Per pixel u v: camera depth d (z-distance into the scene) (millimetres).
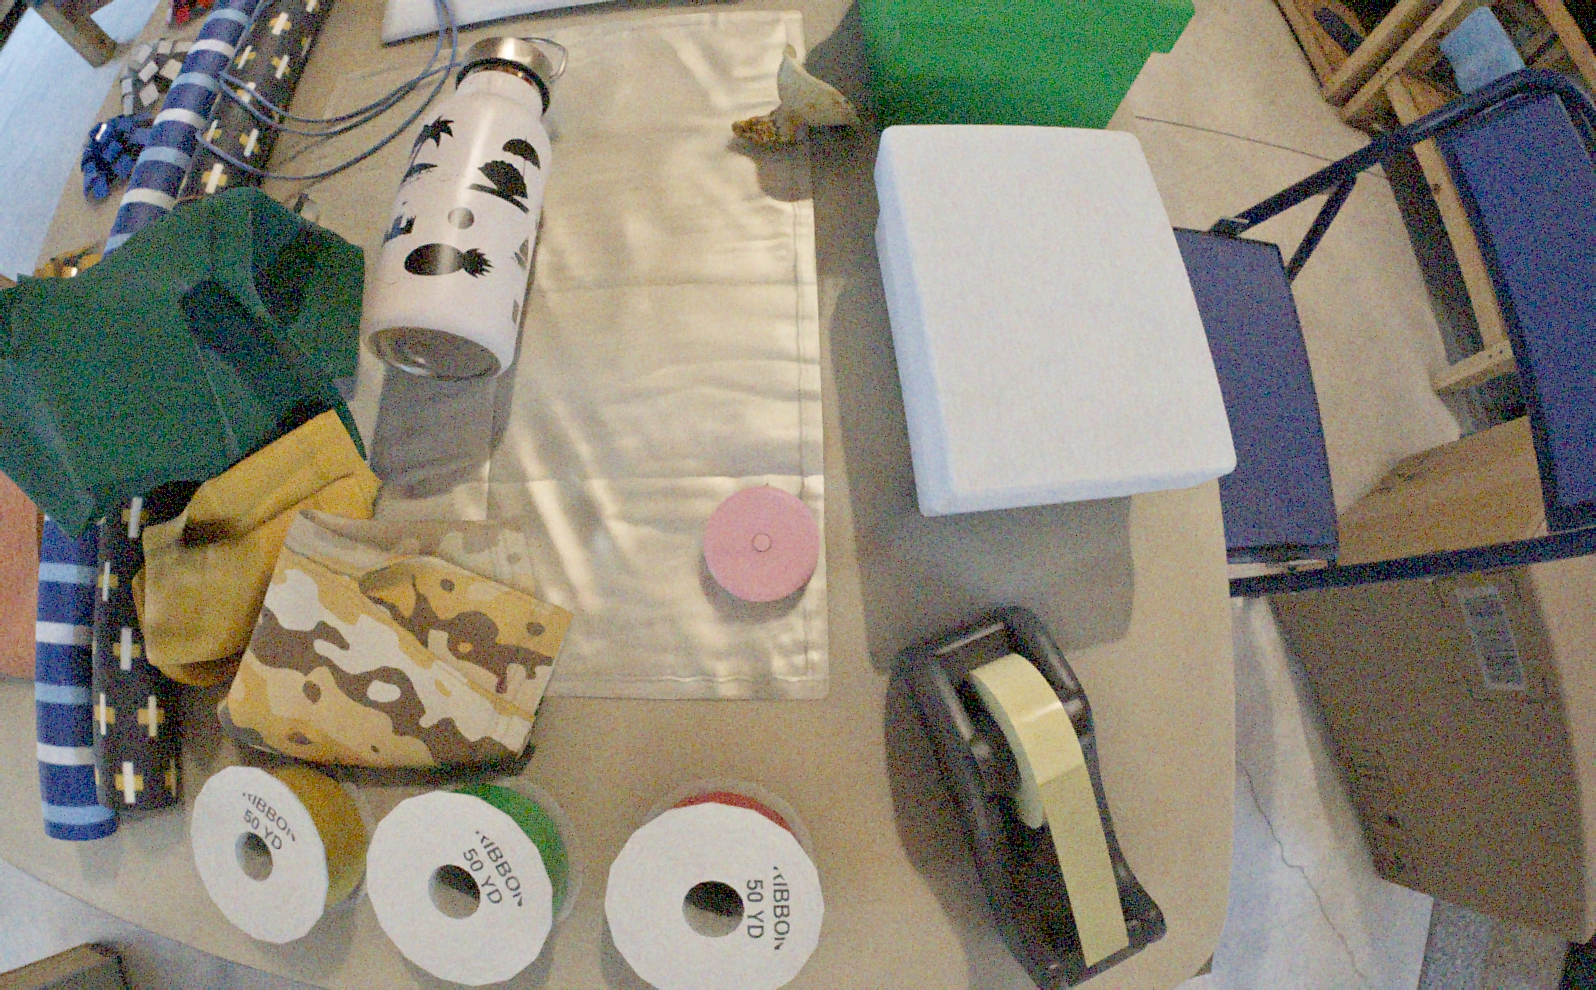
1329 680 903
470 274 246
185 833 269
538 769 277
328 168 330
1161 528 292
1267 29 1212
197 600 247
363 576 267
